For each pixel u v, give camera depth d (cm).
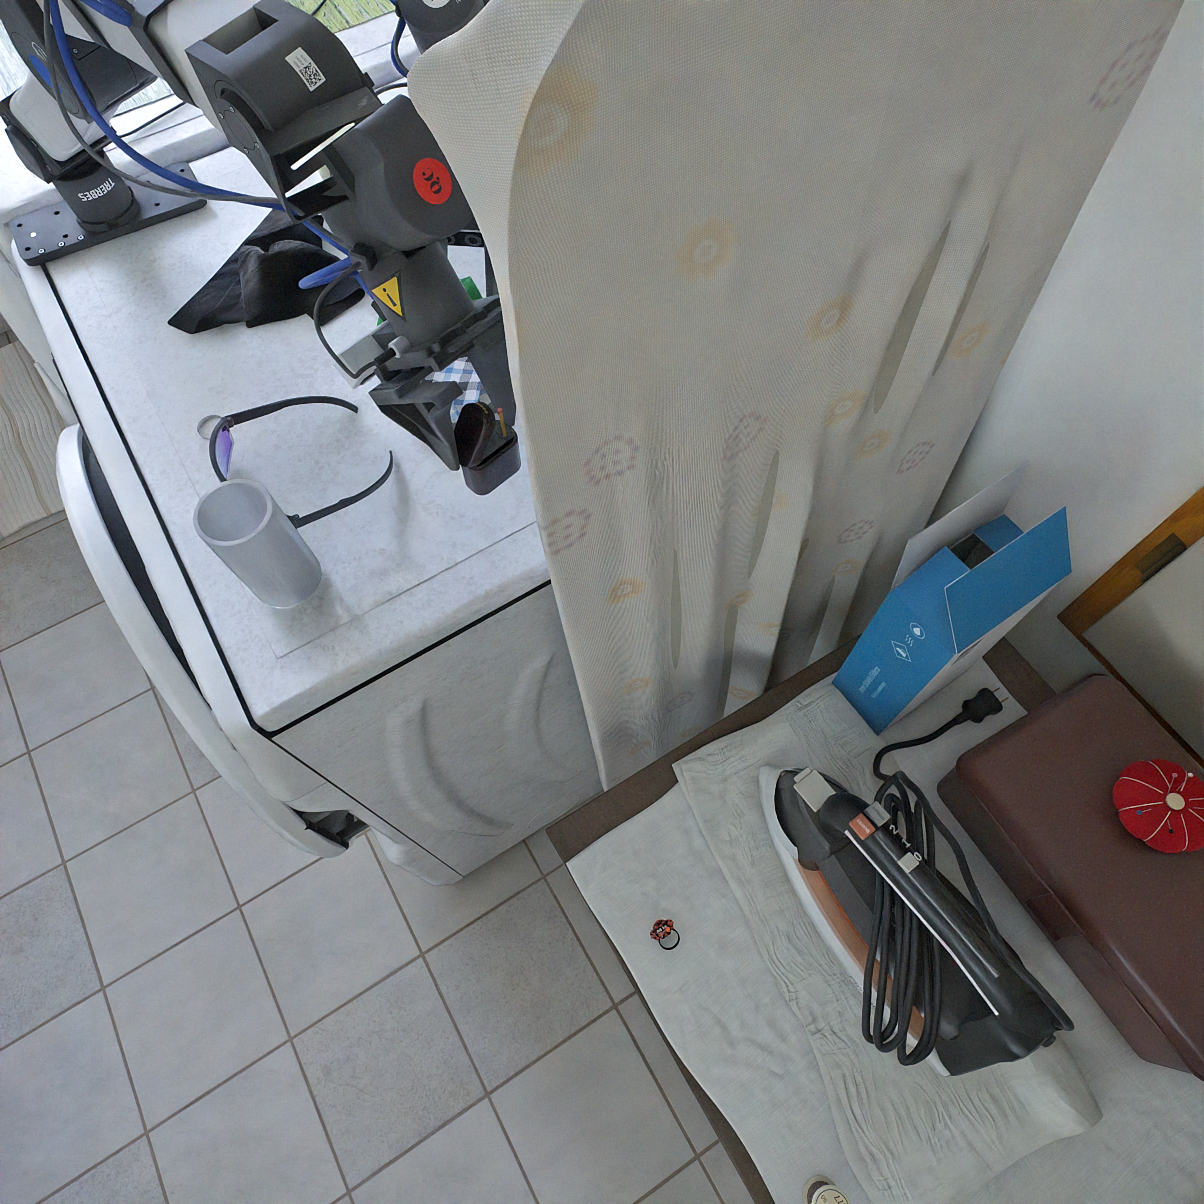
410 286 54.6
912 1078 75.0
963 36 43.7
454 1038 145.0
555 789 140.0
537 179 36.2
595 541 62.2
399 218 47.1
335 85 49.8
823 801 75.7
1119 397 77.2
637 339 47.4
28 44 60.1
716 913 81.5
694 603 81.3
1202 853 72.3
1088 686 79.1
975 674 90.9
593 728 91.9
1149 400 74.8
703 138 39.4
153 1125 141.4
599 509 59.4
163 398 83.7
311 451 80.4
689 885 82.7
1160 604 80.5
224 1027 147.1
